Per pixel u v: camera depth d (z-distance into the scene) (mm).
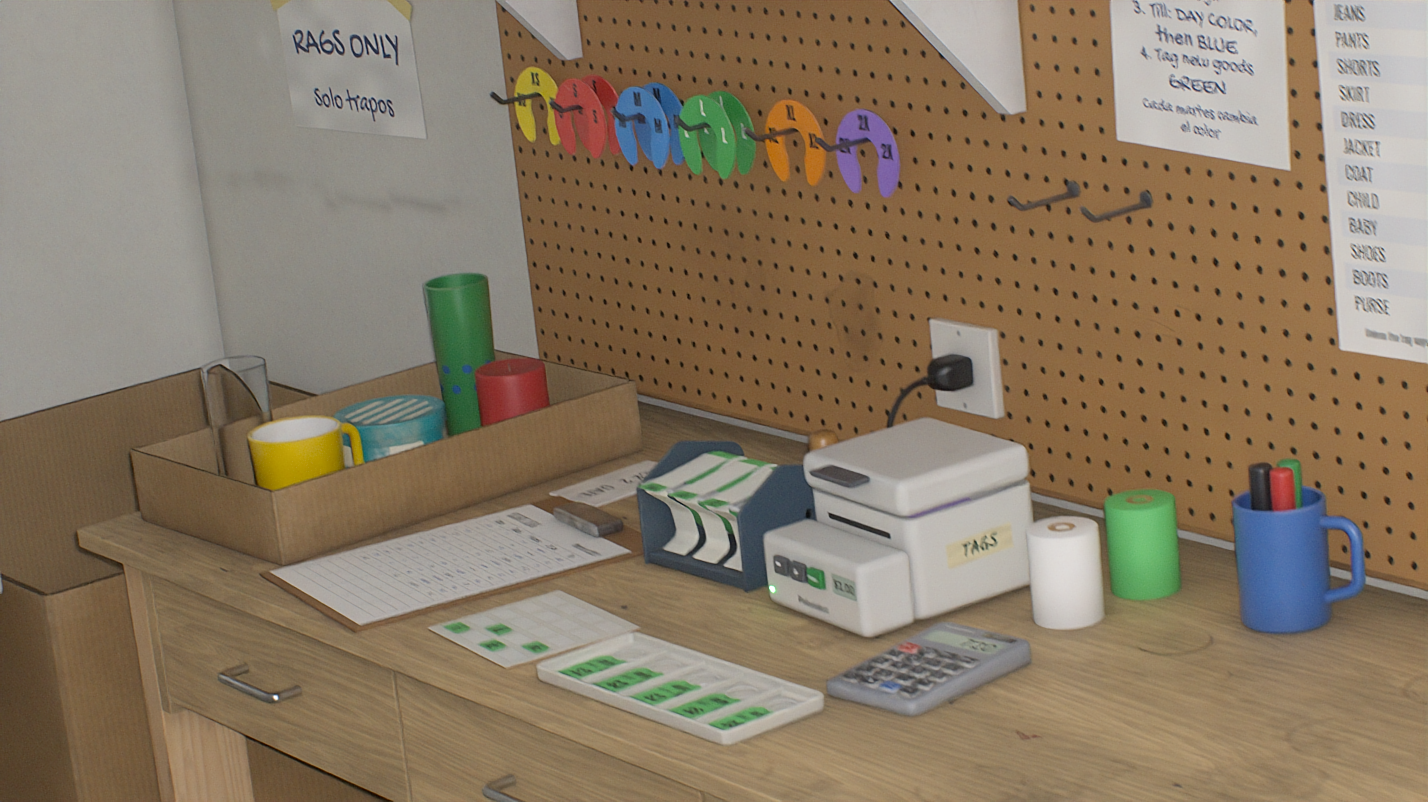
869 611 2876
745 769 2639
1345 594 2790
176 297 4425
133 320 4393
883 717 2715
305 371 4314
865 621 2878
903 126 3166
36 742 3632
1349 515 2827
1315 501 2818
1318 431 2832
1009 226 3081
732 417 3501
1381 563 2811
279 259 4297
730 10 3335
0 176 4251
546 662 2885
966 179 3113
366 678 3112
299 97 4153
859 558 2885
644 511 3148
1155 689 2712
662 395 3592
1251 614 2810
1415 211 2684
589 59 3548
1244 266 2854
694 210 3464
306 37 4105
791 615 2978
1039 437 3119
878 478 2901
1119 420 3026
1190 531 2988
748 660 2878
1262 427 2884
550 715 2807
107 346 4376
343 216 4142
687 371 3544
